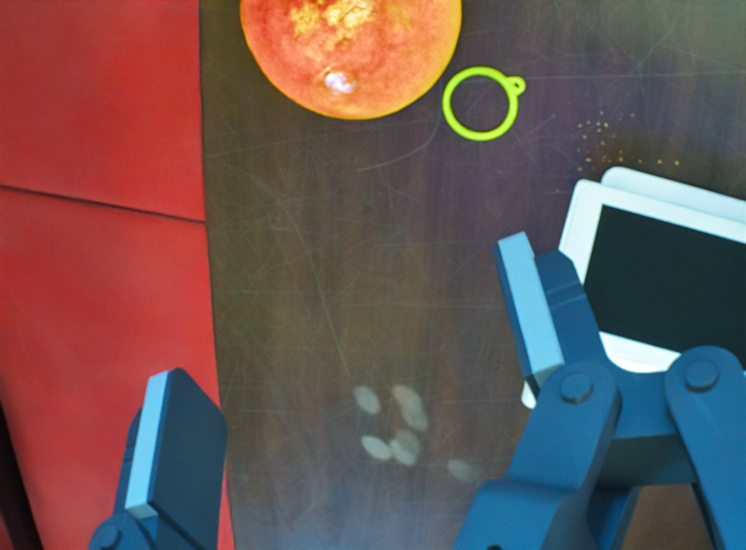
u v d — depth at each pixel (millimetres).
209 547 157
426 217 406
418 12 320
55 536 1140
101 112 782
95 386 954
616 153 363
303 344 464
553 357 129
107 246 853
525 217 390
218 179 435
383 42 322
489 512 107
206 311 847
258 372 483
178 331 871
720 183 352
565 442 116
